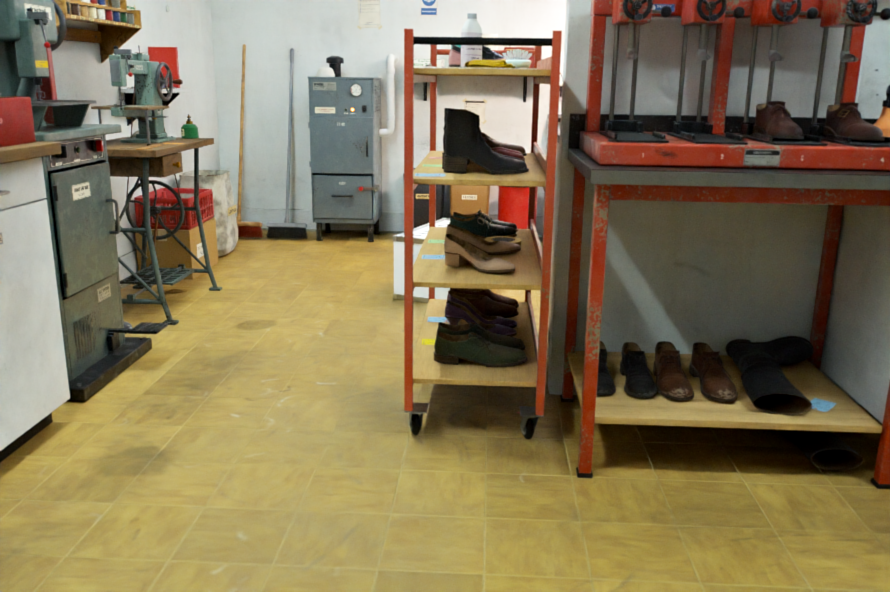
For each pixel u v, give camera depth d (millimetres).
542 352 2347
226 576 1780
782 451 2424
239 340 3369
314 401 2747
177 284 4254
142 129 3747
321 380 2938
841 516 2064
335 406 2708
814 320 2669
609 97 2564
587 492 2166
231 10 5429
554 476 2251
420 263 2571
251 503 2086
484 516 2040
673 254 2685
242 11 5427
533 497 2136
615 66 2374
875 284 2349
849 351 2506
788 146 2037
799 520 2043
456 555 1871
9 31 2577
